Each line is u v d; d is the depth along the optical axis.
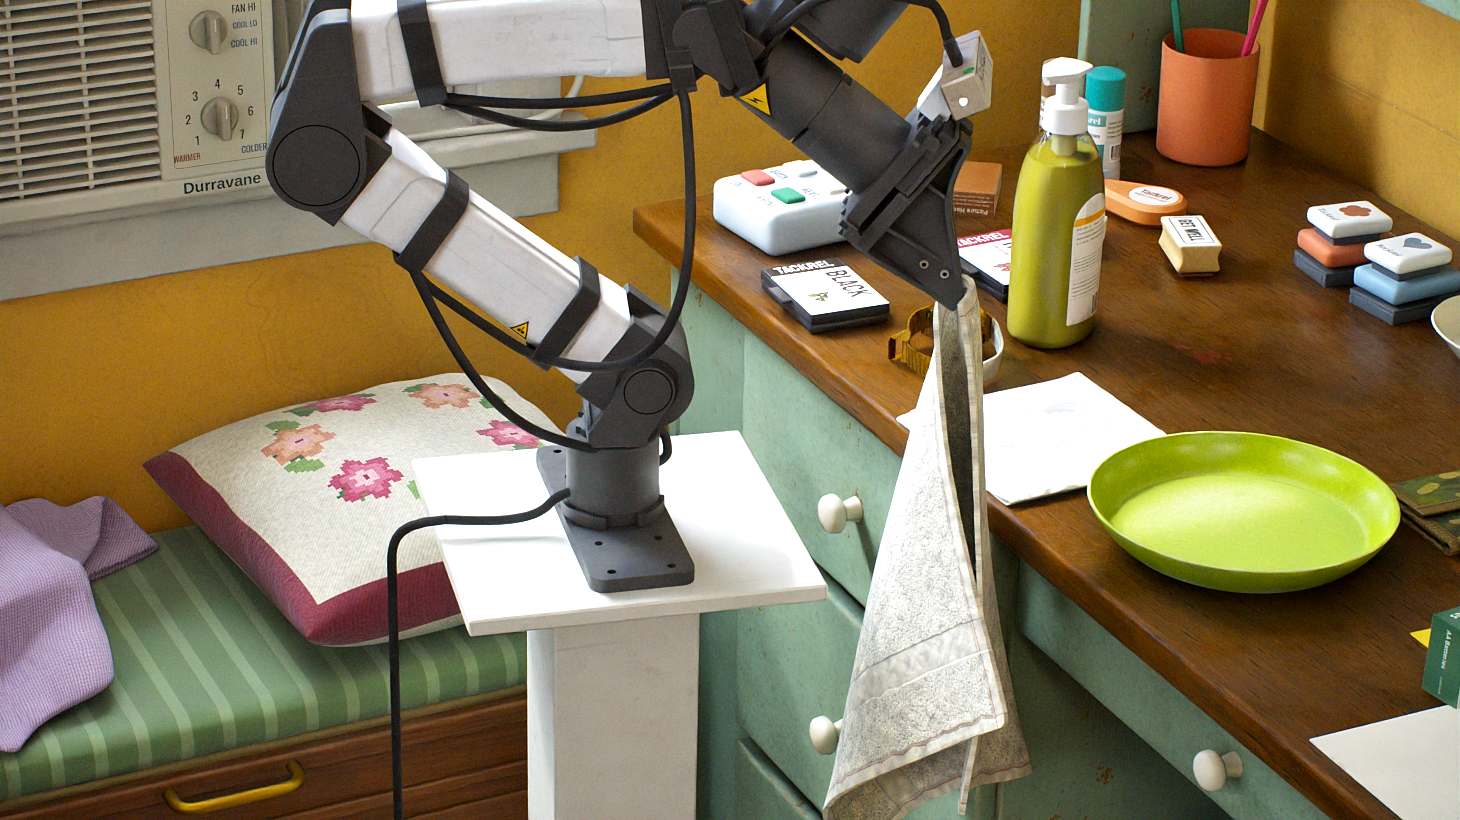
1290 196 2.713
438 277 2.056
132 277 2.763
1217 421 2.310
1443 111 2.673
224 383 2.860
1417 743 1.909
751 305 2.484
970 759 2.108
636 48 1.991
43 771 2.435
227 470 2.646
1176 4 2.767
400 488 2.574
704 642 2.763
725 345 2.617
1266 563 2.101
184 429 2.860
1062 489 2.192
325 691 2.530
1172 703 2.075
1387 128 2.746
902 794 2.341
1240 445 2.223
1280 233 2.638
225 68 2.652
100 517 2.707
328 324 2.884
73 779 2.450
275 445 2.645
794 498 2.500
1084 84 2.799
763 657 2.606
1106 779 2.355
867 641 2.192
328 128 1.981
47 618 2.510
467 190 2.053
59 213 2.636
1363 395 2.356
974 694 2.096
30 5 2.557
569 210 2.950
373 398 2.734
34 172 2.621
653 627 2.151
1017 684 2.278
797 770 2.583
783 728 2.594
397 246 2.040
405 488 2.575
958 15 3.057
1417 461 2.258
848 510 2.393
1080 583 2.095
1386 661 2.000
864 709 2.193
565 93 2.899
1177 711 2.071
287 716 2.515
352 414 2.690
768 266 2.550
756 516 2.176
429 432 2.672
